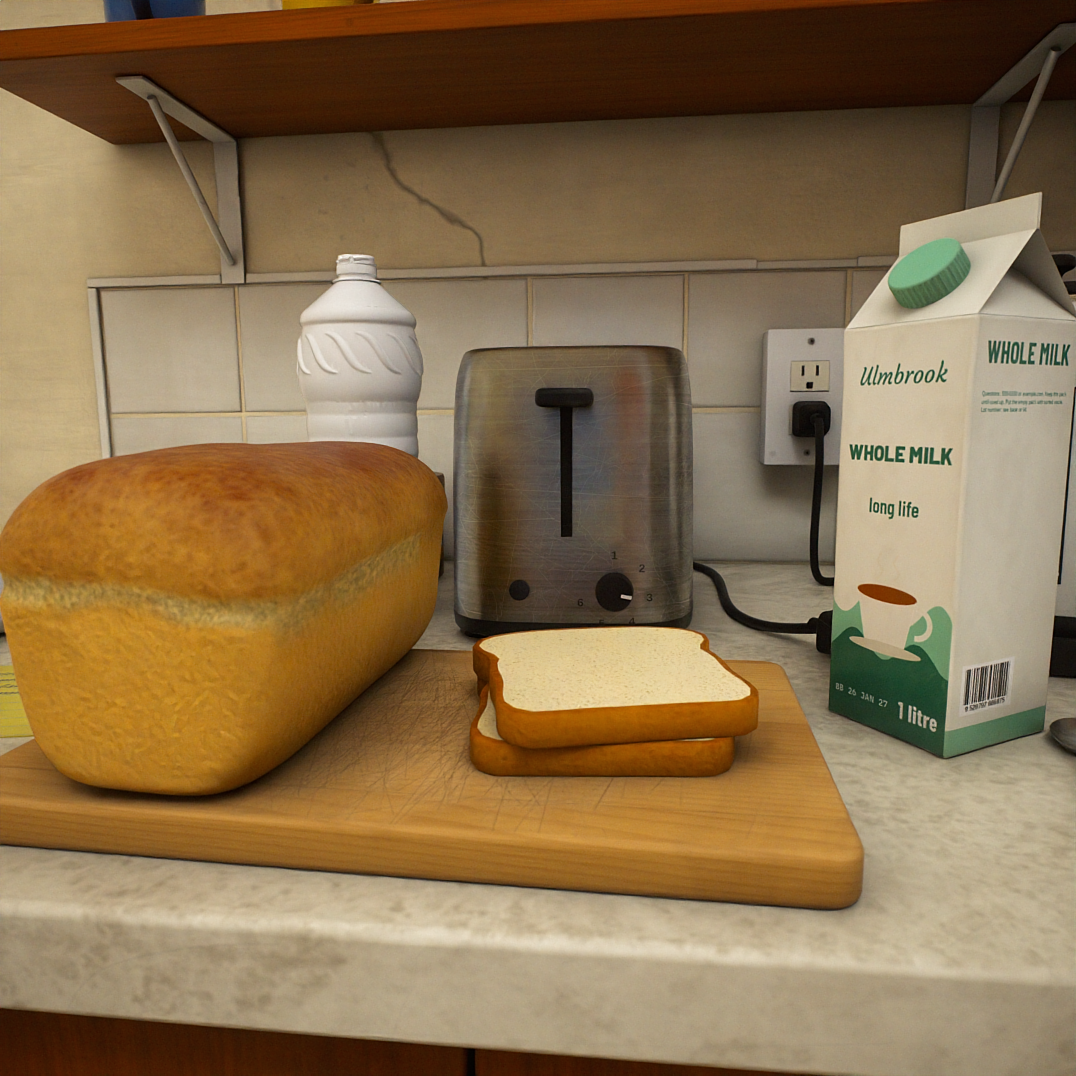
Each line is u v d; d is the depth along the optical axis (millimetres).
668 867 250
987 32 588
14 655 276
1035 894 253
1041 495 354
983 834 289
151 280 832
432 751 321
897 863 271
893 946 229
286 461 311
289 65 636
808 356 741
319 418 555
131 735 272
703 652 361
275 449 340
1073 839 285
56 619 268
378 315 542
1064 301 350
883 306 372
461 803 278
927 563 351
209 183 816
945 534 342
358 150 795
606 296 788
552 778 296
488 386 512
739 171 759
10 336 864
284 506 272
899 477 360
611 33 587
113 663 267
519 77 663
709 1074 255
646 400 503
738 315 777
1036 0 541
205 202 761
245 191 813
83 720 274
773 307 773
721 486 804
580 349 508
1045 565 363
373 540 330
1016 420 340
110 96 693
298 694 286
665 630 398
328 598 299
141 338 847
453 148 784
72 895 256
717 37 594
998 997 220
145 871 270
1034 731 377
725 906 249
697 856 248
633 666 341
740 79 670
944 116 733
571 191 778
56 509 263
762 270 770
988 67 648
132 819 275
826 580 703
